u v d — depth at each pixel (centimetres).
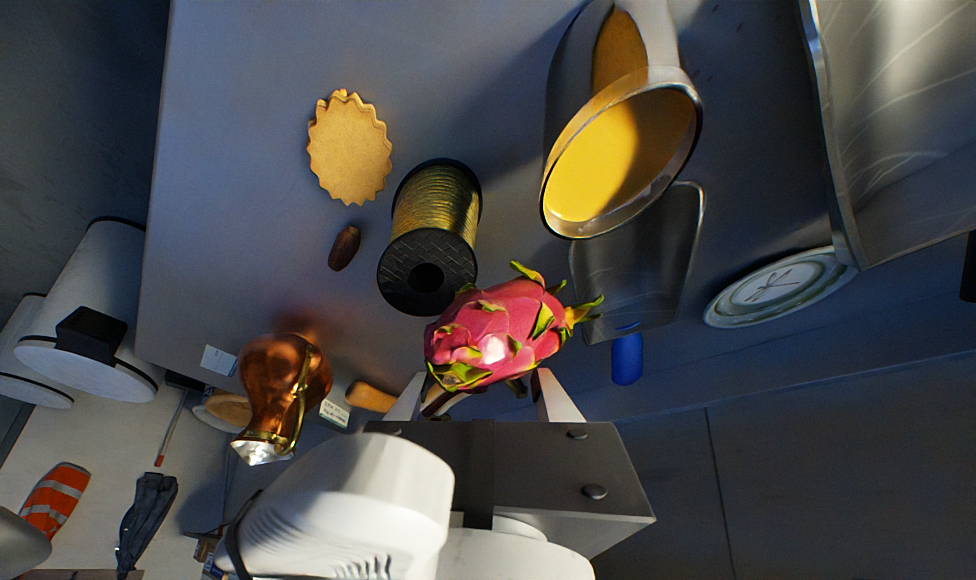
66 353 85.0
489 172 22.9
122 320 93.5
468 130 20.7
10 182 90.1
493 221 26.3
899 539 27.9
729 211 24.0
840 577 29.5
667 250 27.0
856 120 18.1
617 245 27.3
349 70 18.6
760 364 36.6
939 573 26.1
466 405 60.3
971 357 27.8
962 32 15.4
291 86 19.5
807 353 34.1
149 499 174.4
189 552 199.2
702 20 15.8
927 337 28.9
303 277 33.8
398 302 26.6
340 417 66.7
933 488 27.5
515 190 23.9
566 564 7.2
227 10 16.8
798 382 34.0
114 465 178.6
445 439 11.1
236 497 198.1
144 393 106.0
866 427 31.0
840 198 18.2
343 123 20.4
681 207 23.4
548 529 9.2
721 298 30.5
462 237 20.6
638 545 41.4
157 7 57.0
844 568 29.5
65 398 141.0
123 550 169.8
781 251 26.5
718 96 18.2
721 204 23.6
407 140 21.5
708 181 22.3
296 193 25.6
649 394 44.1
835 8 14.3
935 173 20.0
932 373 29.3
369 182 23.6
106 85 68.0
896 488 28.8
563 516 8.3
